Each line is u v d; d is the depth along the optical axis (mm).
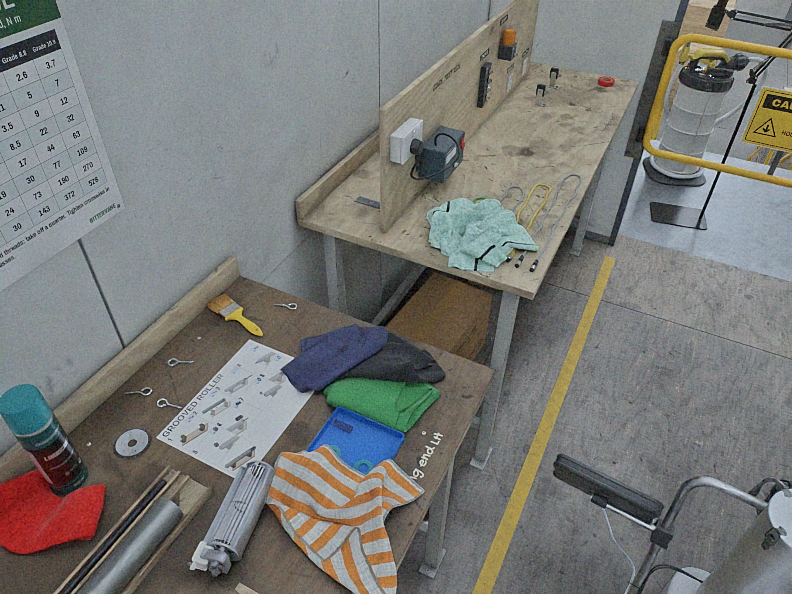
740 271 2910
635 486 2033
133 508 1020
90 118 1004
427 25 2110
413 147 1517
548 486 2032
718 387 2362
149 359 1300
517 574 1808
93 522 995
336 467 1061
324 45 1572
